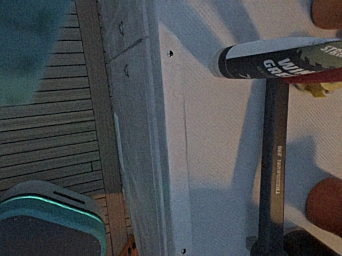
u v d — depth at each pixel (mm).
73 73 996
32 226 810
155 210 389
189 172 297
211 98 287
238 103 302
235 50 227
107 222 1179
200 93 281
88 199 1062
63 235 851
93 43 1000
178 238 312
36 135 996
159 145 317
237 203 334
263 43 190
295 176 362
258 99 311
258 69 196
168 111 273
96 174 1113
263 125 308
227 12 272
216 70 264
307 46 143
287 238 363
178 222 307
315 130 357
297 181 365
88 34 987
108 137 1098
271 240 304
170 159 286
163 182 325
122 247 1235
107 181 1138
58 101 998
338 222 340
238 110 304
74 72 997
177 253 316
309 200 373
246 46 212
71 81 1000
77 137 1051
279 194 303
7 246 797
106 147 1104
